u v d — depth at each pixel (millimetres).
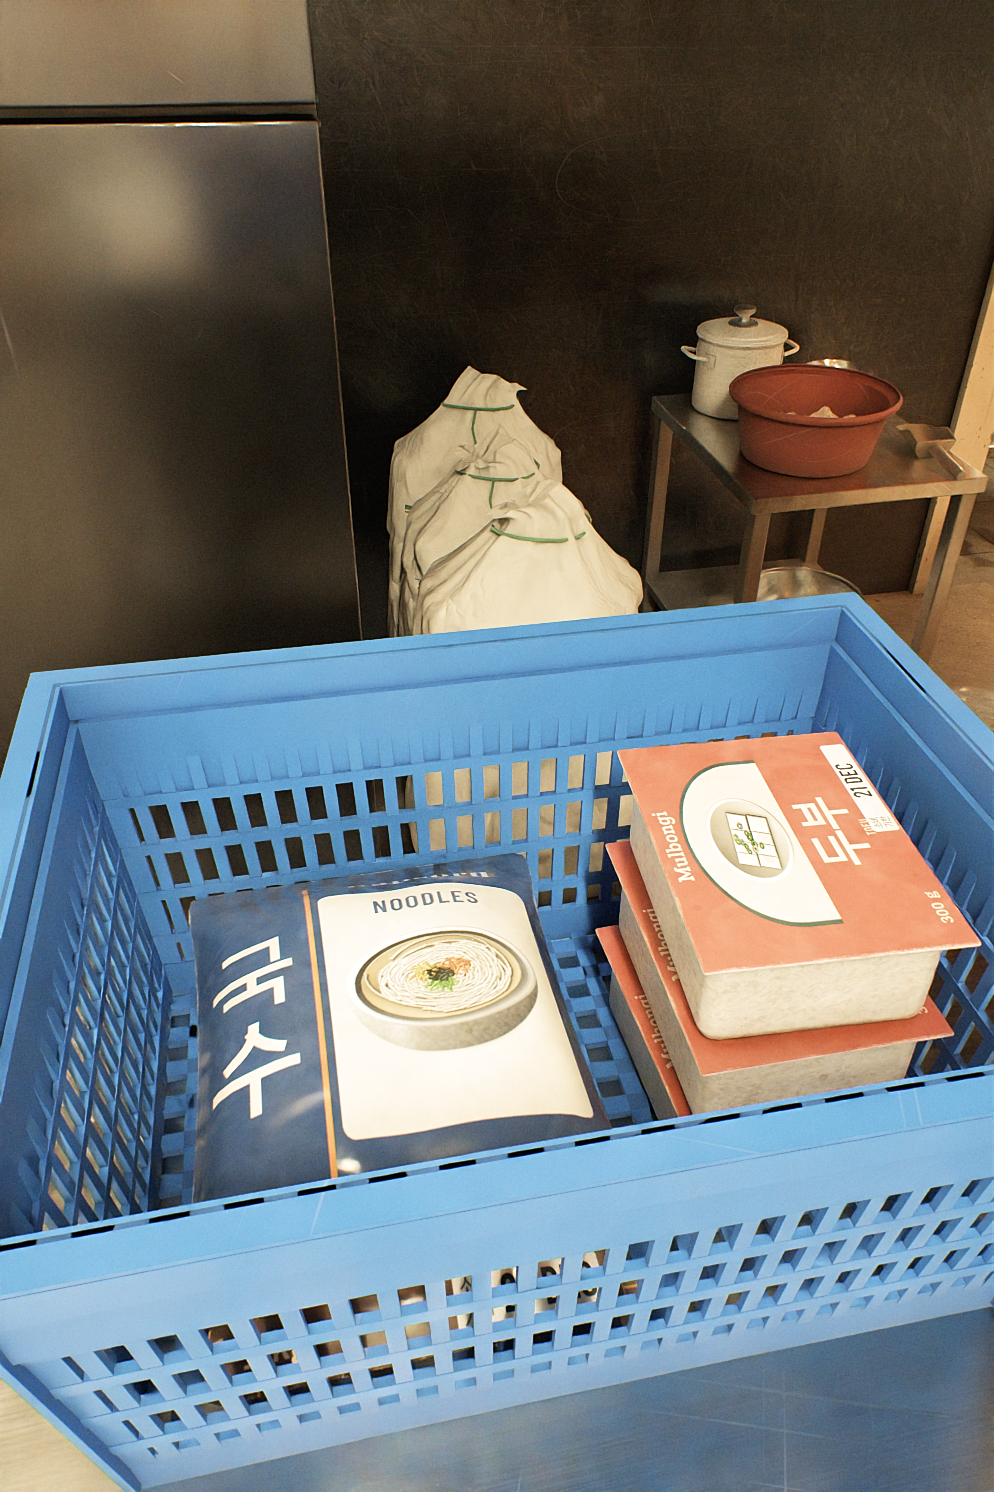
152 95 1086
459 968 451
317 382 1279
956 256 2277
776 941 399
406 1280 329
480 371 2203
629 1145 299
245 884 557
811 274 2233
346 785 1633
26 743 450
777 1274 391
